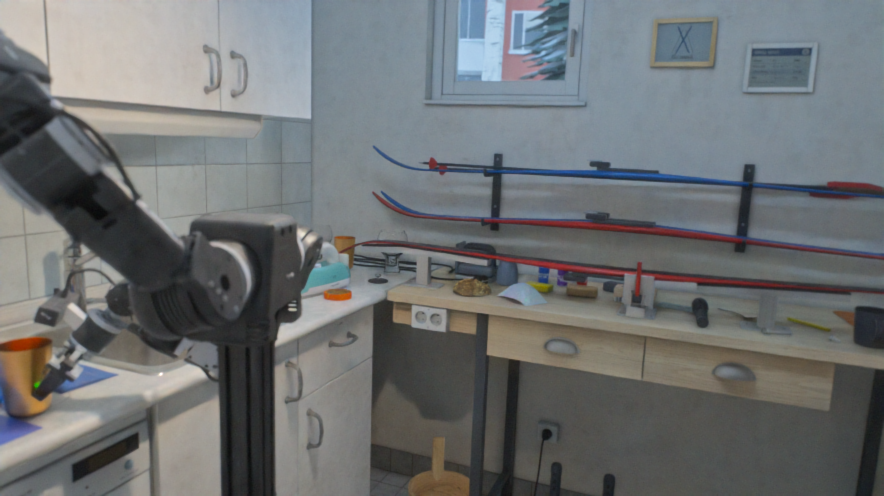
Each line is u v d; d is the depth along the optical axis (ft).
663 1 6.567
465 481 7.454
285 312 3.201
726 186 6.587
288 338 4.884
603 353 5.767
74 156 1.822
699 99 6.569
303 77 6.189
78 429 3.240
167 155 6.158
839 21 6.020
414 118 7.798
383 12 7.757
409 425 8.440
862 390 6.379
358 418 6.338
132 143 5.766
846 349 5.013
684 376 5.526
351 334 5.945
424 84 7.686
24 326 4.762
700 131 6.607
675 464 7.186
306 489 5.553
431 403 8.267
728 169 6.558
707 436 7.011
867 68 5.988
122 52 4.262
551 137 7.198
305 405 5.407
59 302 3.259
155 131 4.893
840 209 6.231
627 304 6.024
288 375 5.128
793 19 6.158
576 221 6.853
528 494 7.898
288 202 8.057
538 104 7.138
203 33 4.922
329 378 5.736
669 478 7.234
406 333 8.262
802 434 6.644
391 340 8.362
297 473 5.415
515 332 6.059
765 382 5.286
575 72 7.205
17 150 1.795
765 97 6.340
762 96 6.349
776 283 5.376
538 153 7.280
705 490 7.101
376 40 7.843
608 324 5.607
